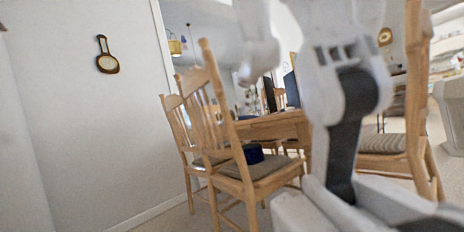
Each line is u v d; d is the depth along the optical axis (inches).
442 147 67.90
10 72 43.10
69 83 51.18
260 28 16.14
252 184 29.05
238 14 17.81
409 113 26.03
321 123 18.99
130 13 64.26
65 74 50.81
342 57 18.53
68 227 47.95
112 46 59.37
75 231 48.77
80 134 51.60
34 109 46.09
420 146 30.99
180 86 38.94
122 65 60.76
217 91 26.16
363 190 23.44
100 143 54.49
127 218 57.08
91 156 52.73
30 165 41.46
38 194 41.85
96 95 55.08
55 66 49.60
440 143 70.31
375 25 22.93
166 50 71.48
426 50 27.26
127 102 60.59
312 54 17.96
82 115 52.35
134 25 64.74
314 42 18.61
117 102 58.63
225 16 109.09
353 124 20.26
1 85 37.41
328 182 24.30
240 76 27.55
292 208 25.22
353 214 17.73
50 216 45.43
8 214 29.42
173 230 50.91
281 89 81.32
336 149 21.66
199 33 184.66
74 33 53.12
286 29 140.96
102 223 52.79
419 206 16.86
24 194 35.80
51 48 49.44
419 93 25.18
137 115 62.24
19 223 31.78
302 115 30.57
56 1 51.18
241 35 209.67
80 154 51.14
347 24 18.94
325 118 18.00
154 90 67.07
